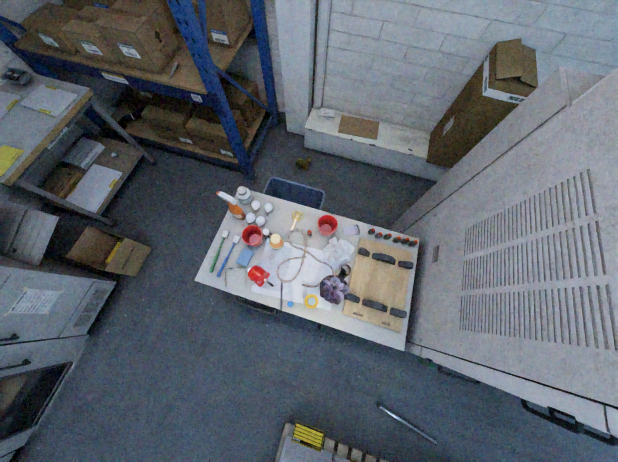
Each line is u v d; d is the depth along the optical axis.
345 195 2.307
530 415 1.669
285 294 1.111
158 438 1.600
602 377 0.389
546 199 0.590
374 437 1.614
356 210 2.248
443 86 1.799
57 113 1.536
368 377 1.744
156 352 1.790
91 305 1.726
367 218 2.219
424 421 1.650
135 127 2.263
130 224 2.172
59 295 1.481
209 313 1.896
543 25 1.331
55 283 1.437
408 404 1.685
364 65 1.835
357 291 1.108
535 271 0.562
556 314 0.487
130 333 1.836
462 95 1.732
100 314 1.885
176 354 1.786
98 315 1.882
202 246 2.101
